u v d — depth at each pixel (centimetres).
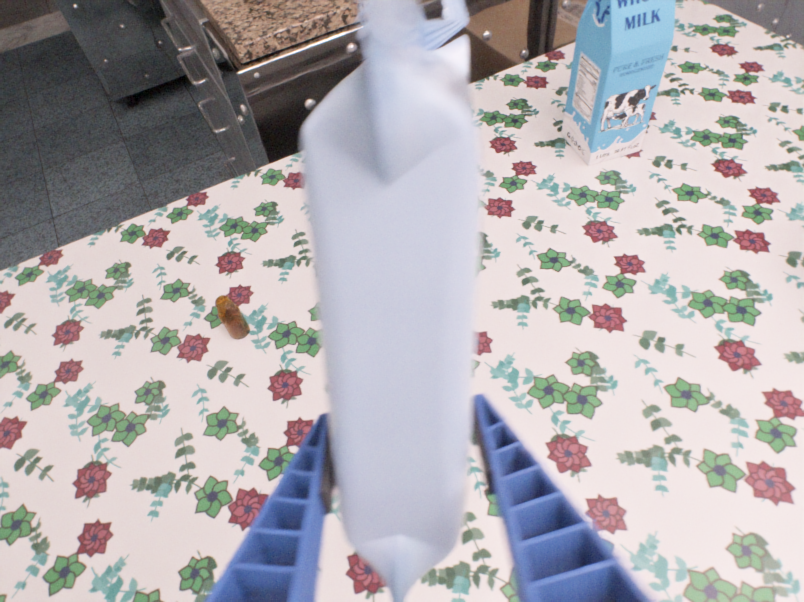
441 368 11.8
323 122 9.5
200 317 67.2
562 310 62.2
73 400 61.9
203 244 74.9
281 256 72.0
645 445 52.0
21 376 64.7
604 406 54.8
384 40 9.2
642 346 58.4
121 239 77.2
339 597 47.0
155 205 199.4
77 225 197.2
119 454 57.2
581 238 68.4
